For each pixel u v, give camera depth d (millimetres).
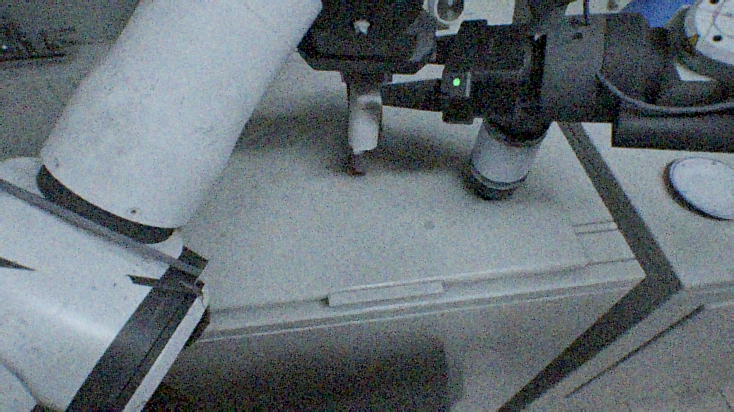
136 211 183
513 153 476
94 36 984
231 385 688
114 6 936
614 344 706
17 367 151
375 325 556
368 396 860
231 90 182
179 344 173
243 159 641
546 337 692
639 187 629
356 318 529
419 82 371
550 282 536
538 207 579
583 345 781
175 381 639
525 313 590
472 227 560
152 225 190
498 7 823
